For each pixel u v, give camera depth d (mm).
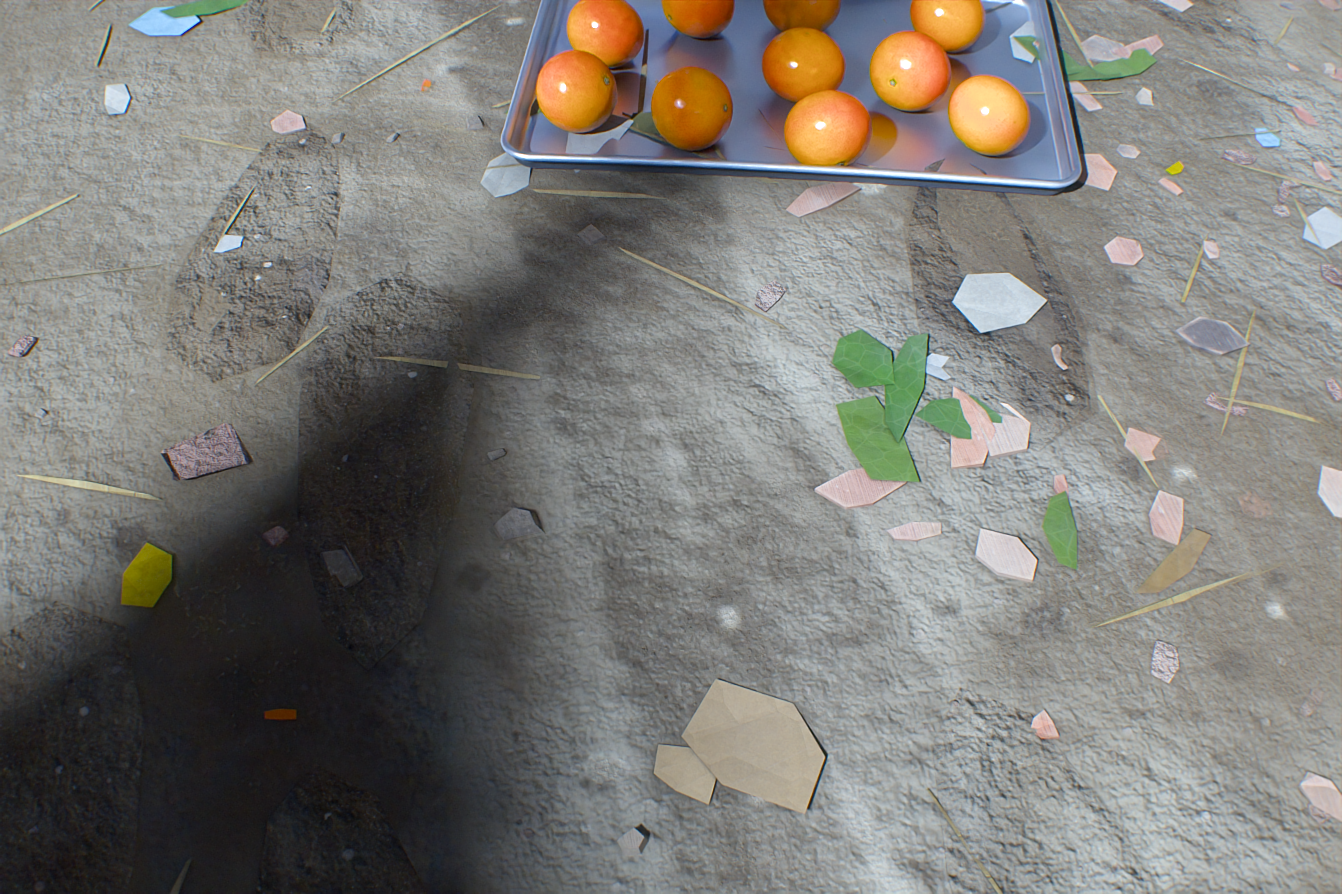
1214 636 763
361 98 1119
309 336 941
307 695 761
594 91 1032
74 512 849
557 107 1035
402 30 1185
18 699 761
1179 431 862
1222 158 1040
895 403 881
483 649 777
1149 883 669
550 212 1015
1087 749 721
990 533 813
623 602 795
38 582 815
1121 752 719
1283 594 778
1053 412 874
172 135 1102
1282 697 734
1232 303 935
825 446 863
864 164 1039
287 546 827
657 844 699
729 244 986
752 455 861
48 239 1023
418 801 718
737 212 1008
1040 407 876
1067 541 808
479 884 687
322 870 692
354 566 813
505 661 772
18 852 698
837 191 1018
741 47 1145
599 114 1045
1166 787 704
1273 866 671
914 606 786
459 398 897
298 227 1015
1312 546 799
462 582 807
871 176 1015
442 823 709
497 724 748
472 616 793
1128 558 800
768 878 684
